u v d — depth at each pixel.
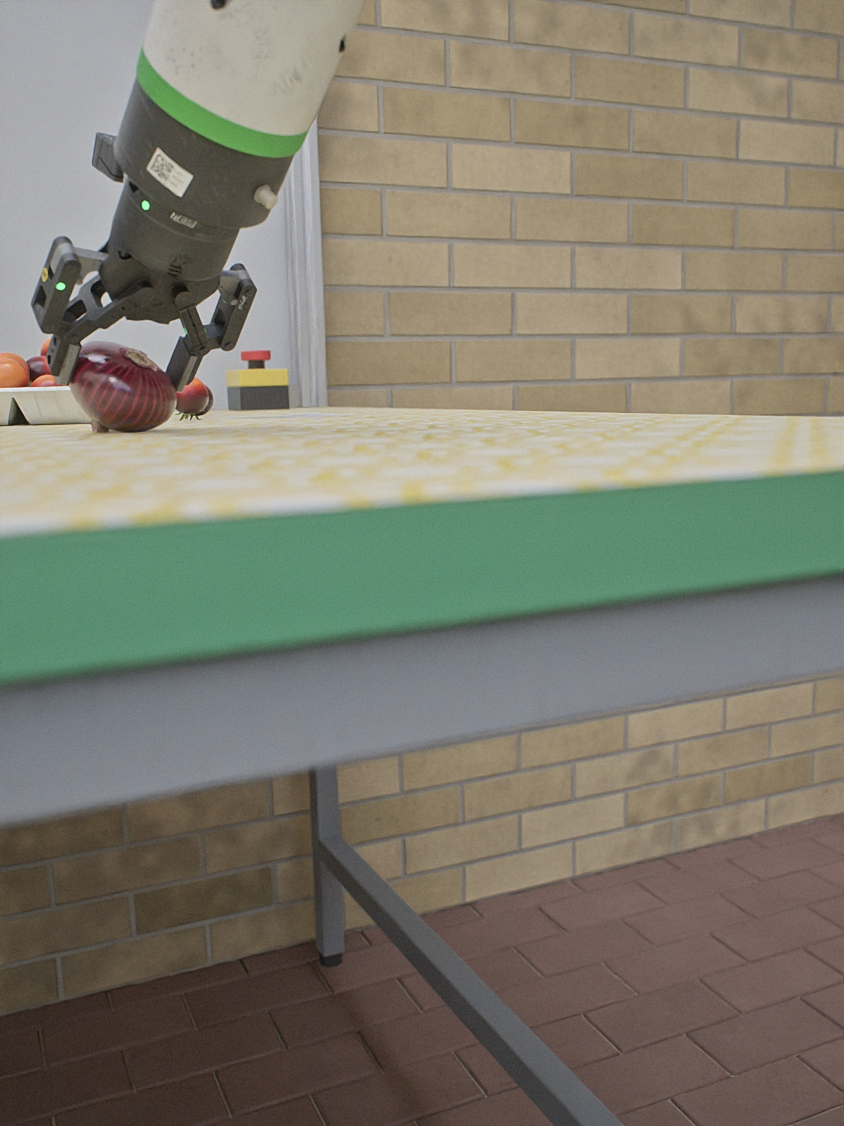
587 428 0.626
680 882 1.929
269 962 1.695
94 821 1.583
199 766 0.257
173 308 0.719
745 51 1.844
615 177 1.777
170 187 0.614
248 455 0.452
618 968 1.652
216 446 0.532
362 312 1.635
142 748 0.250
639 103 1.775
